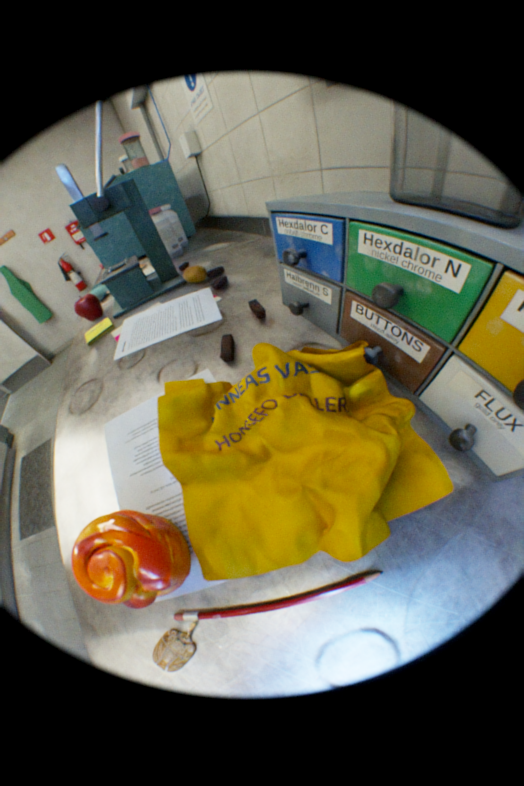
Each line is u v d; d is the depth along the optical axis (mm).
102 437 244
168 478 194
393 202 125
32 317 1899
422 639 59
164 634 94
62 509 186
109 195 279
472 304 88
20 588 626
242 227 726
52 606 576
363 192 202
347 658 65
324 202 137
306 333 281
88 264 1883
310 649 77
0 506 981
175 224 682
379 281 147
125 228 731
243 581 124
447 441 153
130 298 445
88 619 101
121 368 324
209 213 900
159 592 99
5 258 1282
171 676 67
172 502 178
